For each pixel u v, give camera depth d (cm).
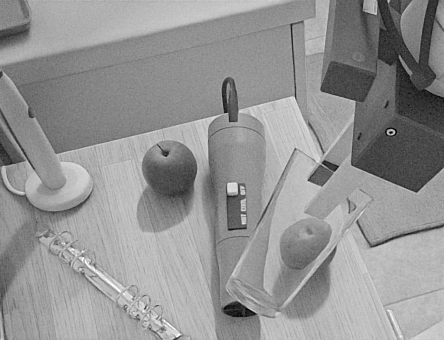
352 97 45.6
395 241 175.8
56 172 81.7
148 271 80.5
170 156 81.1
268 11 94.4
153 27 92.1
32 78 92.3
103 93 98.1
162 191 83.2
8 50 90.6
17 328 77.4
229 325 76.9
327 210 62.0
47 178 81.8
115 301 75.7
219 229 77.4
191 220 83.7
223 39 95.9
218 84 102.9
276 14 95.2
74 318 77.8
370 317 76.9
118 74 96.1
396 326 86.4
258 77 104.1
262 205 80.7
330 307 77.7
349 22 45.6
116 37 91.4
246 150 80.5
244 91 105.6
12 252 82.1
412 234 176.6
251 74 103.2
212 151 81.6
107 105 100.1
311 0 95.1
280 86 106.9
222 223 77.3
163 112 104.2
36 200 83.5
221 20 93.3
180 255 81.4
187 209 84.5
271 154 88.2
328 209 61.9
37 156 78.4
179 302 78.4
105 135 104.7
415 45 46.5
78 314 78.1
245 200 77.7
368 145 48.7
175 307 78.2
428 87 48.4
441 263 172.4
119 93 98.9
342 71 43.9
